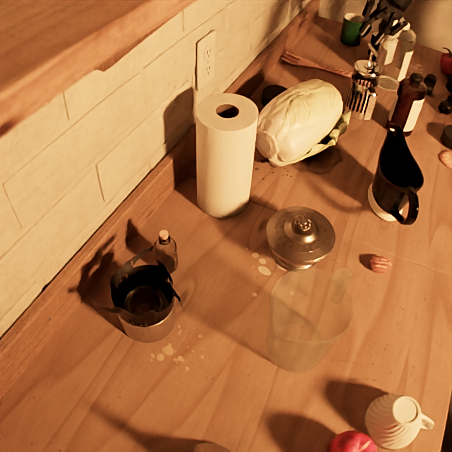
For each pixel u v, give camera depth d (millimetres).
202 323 674
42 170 538
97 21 244
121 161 718
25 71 197
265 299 719
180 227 832
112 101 643
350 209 898
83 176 634
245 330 670
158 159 847
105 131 650
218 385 592
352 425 548
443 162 1031
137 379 587
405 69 1243
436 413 558
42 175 540
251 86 1182
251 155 793
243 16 1024
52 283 611
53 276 622
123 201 765
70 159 588
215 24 894
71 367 588
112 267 745
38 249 570
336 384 600
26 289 571
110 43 247
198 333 659
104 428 521
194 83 893
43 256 585
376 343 658
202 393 579
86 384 570
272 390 590
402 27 1131
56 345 613
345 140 1081
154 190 823
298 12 1477
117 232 734
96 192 673
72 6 259
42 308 579
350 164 1011
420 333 672
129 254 771
